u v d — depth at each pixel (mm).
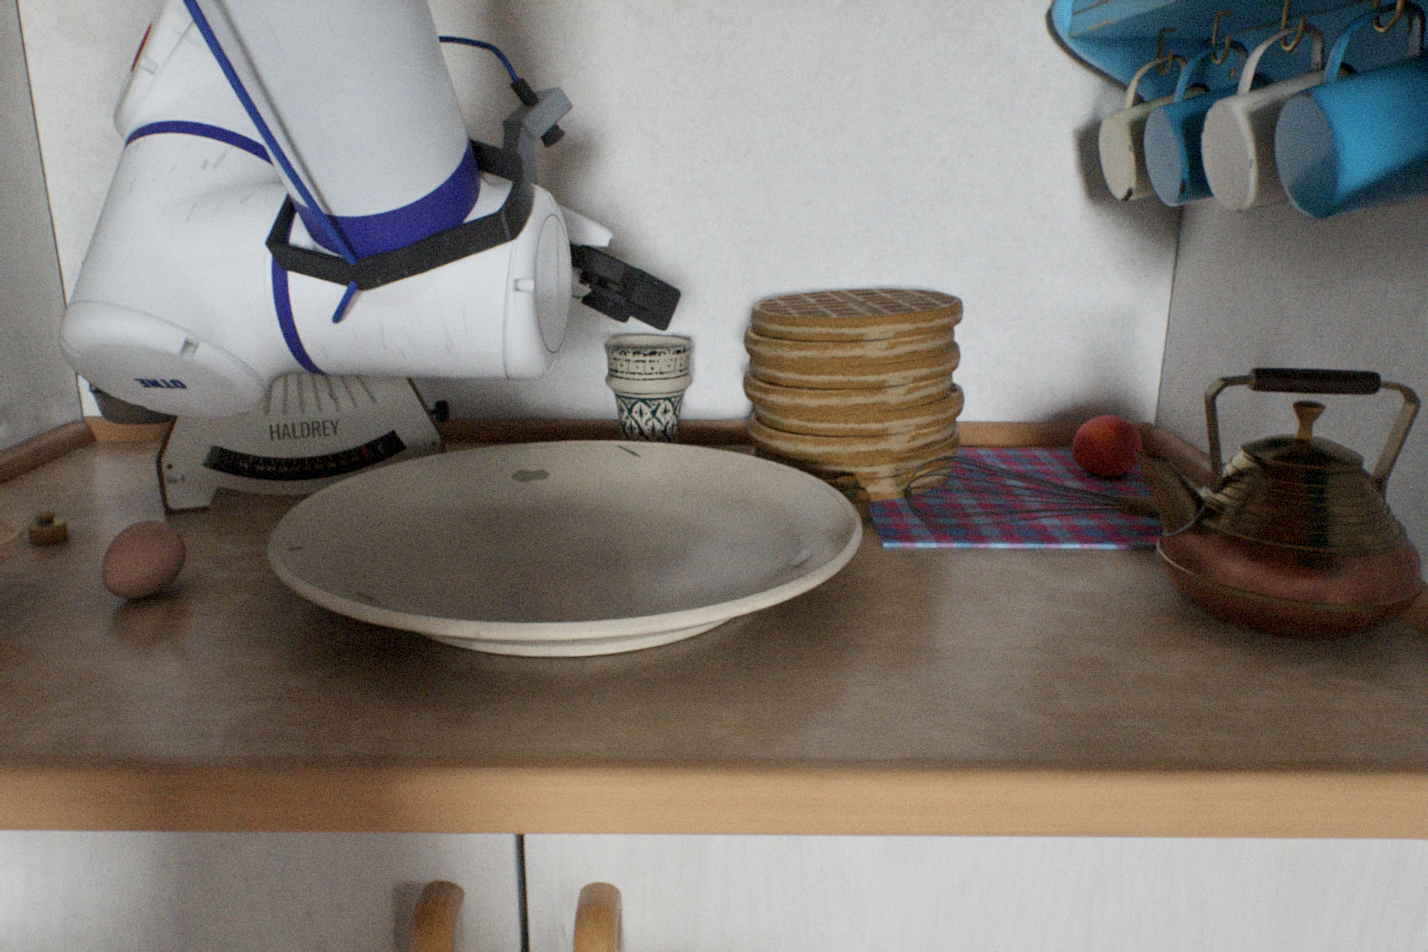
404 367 552
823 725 532
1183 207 1013
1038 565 745
